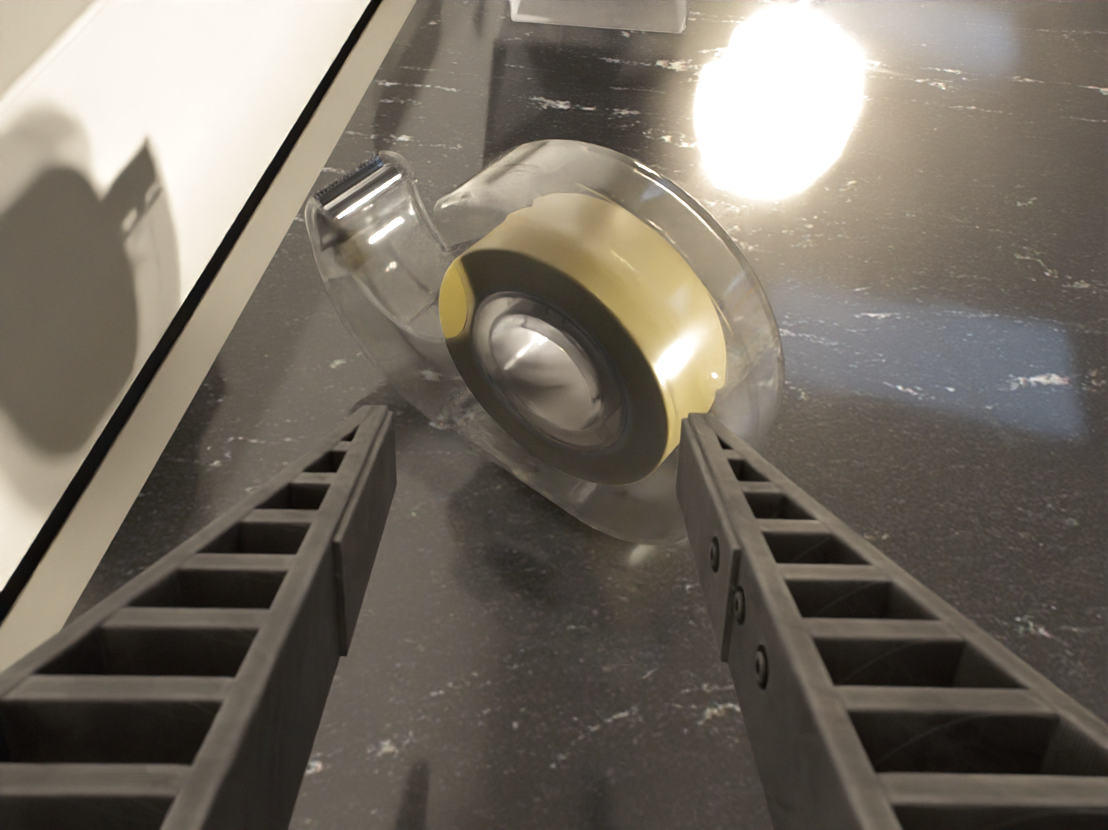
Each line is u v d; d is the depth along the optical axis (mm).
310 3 330
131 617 95
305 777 200
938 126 361
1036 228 328
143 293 258
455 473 249
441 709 211
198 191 277
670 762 207
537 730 209
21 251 205
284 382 264
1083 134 364
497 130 341
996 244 321
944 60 390
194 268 284
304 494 126
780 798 94
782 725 94
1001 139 359
